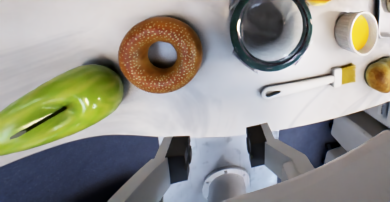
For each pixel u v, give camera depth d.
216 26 0.210
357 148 0.056
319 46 0.278
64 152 0.604
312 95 0.264
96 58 0.144
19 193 0.572
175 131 0.173
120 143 0.686
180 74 0.159
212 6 0.209
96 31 0.147
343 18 0.286
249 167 0.311
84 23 0.141
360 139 0.927
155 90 0.147
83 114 0.099
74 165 0.613
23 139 0.089
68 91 0.097
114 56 0.154
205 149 0.279
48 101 0.093
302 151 1.198
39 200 0.586
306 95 0.259
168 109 0.174
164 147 0.056
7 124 0.088
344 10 0.310
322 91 0.274
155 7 0.180
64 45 0.130
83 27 0.141
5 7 0.118
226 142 0.299
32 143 0.090
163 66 0.178
